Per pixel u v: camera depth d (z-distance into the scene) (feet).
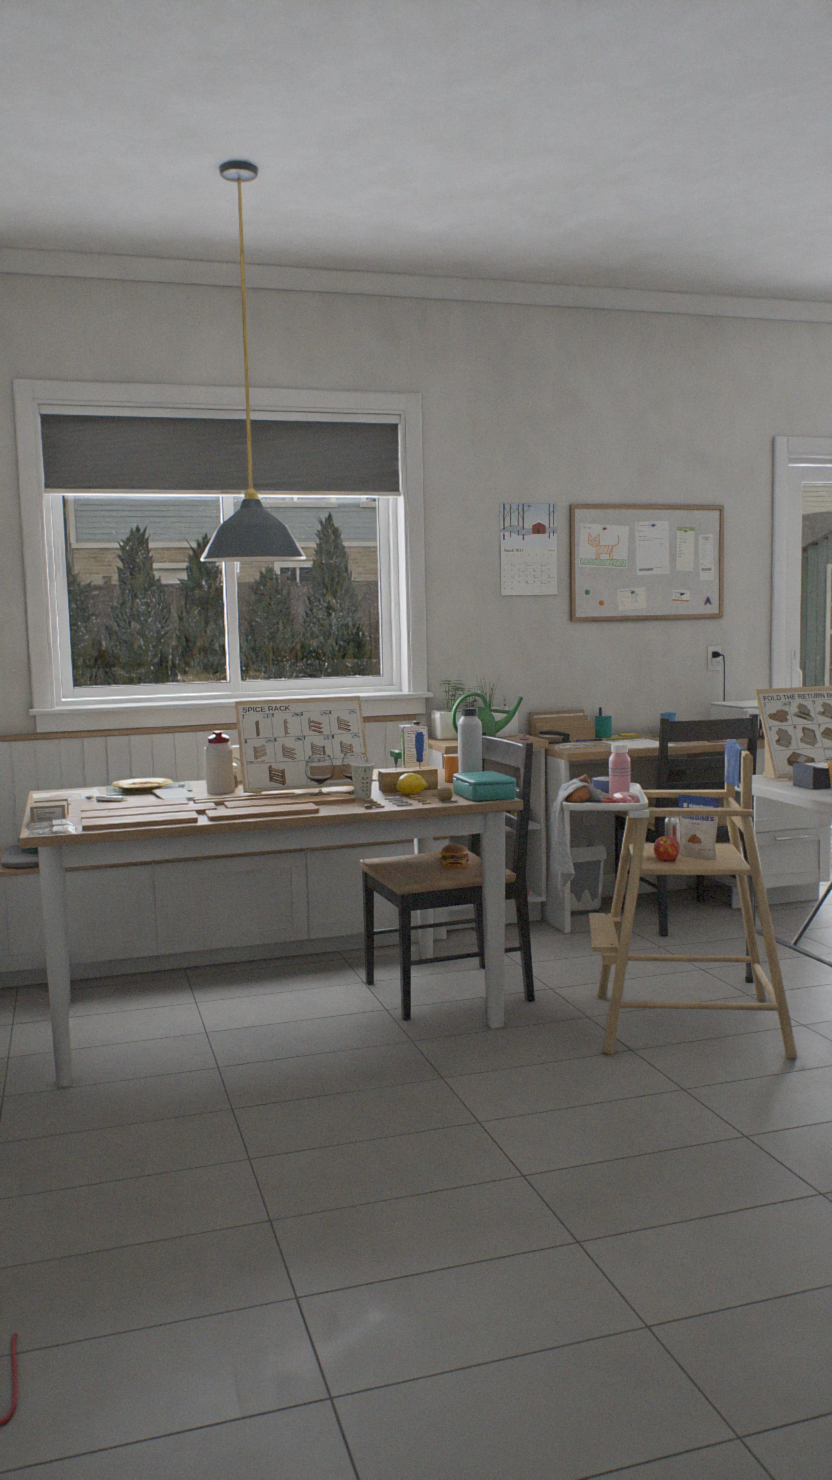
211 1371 6.676
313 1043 11.754
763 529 17.642
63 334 14.413
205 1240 8.082
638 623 17.179
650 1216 8.265
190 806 11.482
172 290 14.742
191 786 13.200
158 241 13.851
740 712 16.508
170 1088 10.710
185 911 14.205
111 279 14.513
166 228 13.396
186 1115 10.123
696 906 16.779
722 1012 12.380
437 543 16.131
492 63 9.544
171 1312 7.253
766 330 17.307
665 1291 7.355
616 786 11.733
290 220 13.222
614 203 12.909
